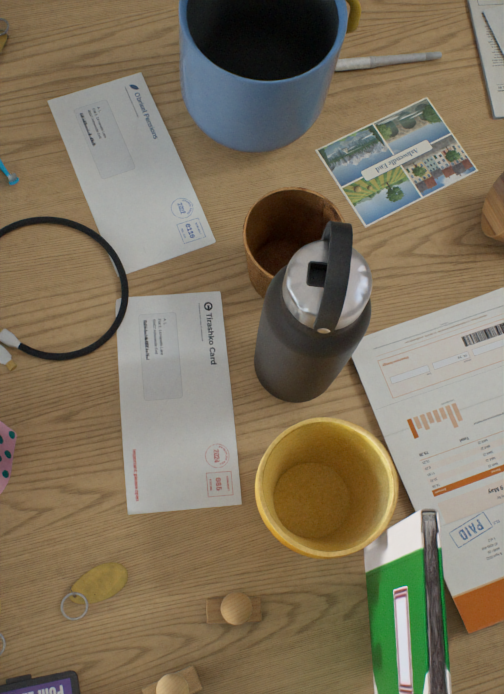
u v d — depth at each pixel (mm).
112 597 863
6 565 864
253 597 856
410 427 925
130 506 888
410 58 1056
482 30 1081
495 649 874
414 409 931
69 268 958
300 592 877
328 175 1014
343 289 675
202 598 868
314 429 833
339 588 881
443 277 987
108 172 994
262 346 829
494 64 1068
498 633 879
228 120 925
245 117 912
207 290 963
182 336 944
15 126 1004
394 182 1017
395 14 1085
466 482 913
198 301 957
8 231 960
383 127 1037
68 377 923
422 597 673
